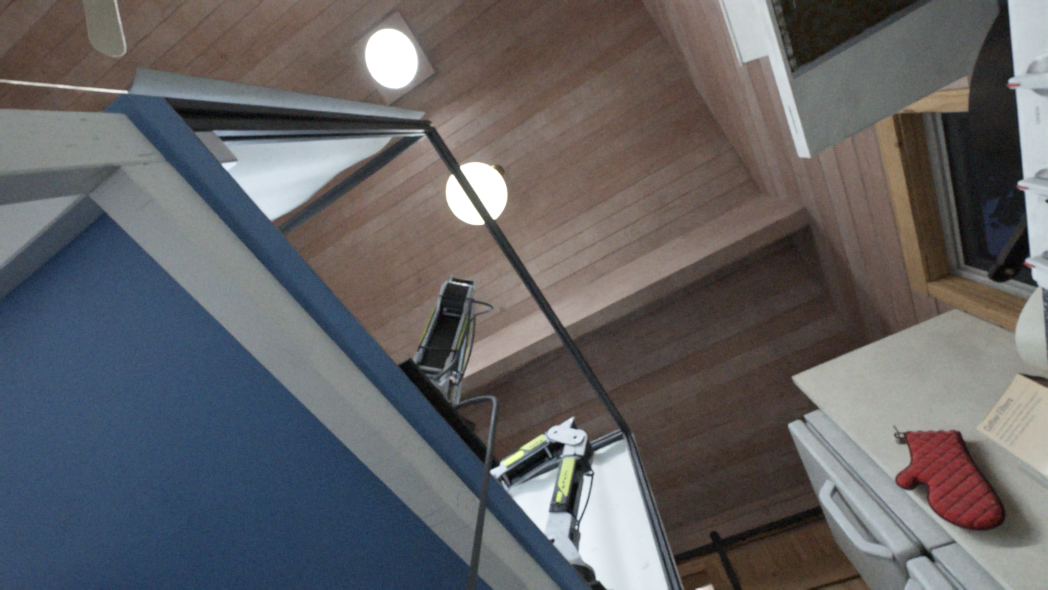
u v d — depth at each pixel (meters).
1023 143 0.398
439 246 3.093
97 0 1.805
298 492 0.450
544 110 2.922
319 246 3.392
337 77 3.230
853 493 1.211
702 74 2.471
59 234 0.310
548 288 2.849
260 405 0.402
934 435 1.152
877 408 1.338
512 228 2.943
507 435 2.876
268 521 0.470
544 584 0.483
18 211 0.285
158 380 0.391
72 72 2.816
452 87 3.130
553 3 2.943
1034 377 0.726
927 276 1.537
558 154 2.878
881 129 1.381
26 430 0.418
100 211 0.317
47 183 0.242
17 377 0.391
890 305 1.859
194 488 0.450
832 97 1.000
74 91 2.896
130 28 2.720
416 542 0.482
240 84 0.421
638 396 2.652
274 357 0.332
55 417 0.411
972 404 1.202
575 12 2.896
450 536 0.419
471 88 3.090
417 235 3.149
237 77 3.069
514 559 0.453
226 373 0.386
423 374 0.452
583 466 0.944
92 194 0.280
